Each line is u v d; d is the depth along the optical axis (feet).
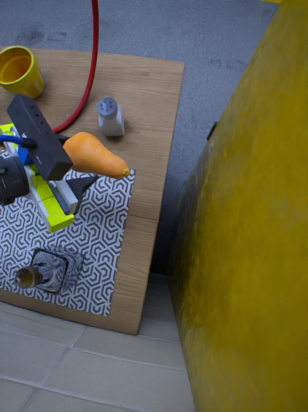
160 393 0.961
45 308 1.564
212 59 5.142
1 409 0.727
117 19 5.379
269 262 0.565
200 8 5.402
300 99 0.525
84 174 1.703
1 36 5.385
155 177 1.696
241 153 0.972
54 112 1.792
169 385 1.031
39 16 5.457
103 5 5.466
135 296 1.572
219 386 0.687
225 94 4.991
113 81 1.825
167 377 1.097
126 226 1.646
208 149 1.896
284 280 0.477
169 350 1.405
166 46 5.215
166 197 4.659
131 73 1.834
